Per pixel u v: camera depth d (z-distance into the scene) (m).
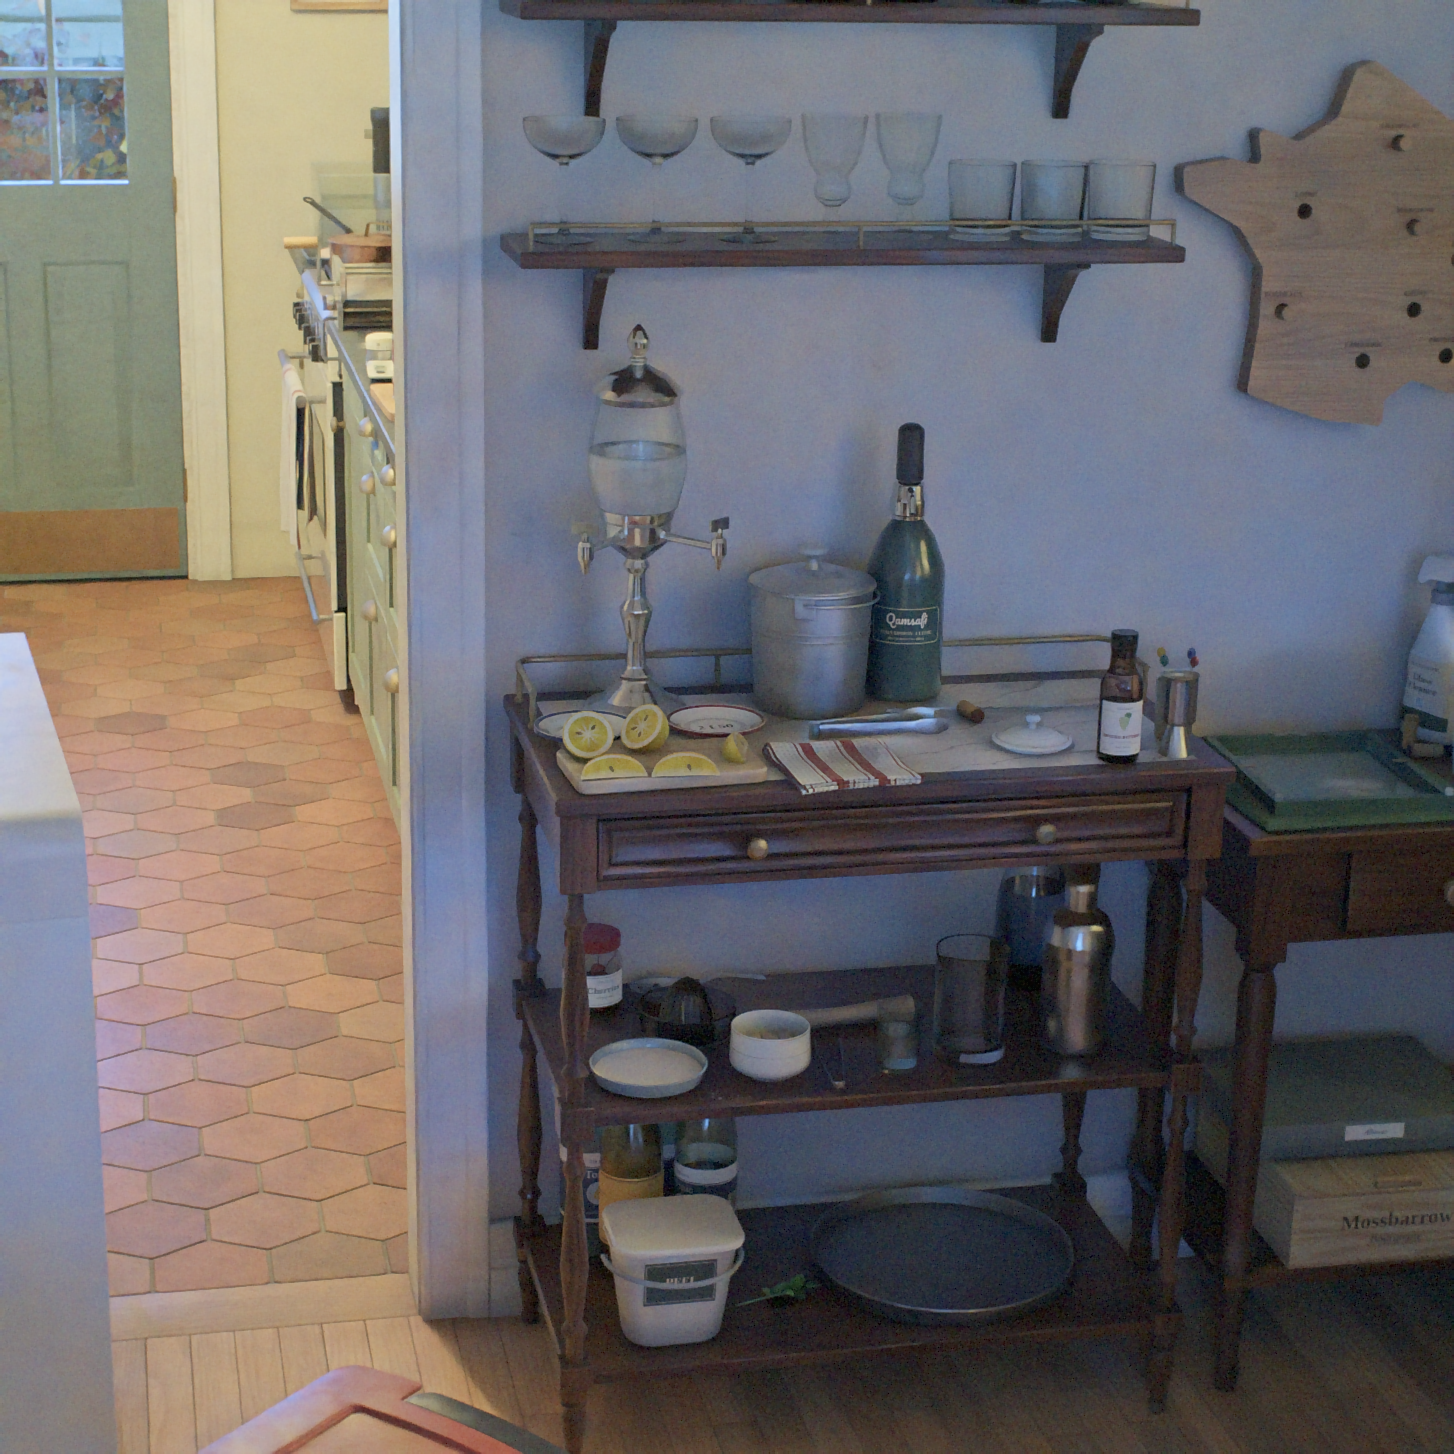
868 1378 3.554
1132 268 3.476
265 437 7.435
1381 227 3.493
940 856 3.193
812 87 3.326
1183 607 3.624
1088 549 3.573
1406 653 3.712
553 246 3.187
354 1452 2.442
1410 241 3.507
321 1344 3.610
